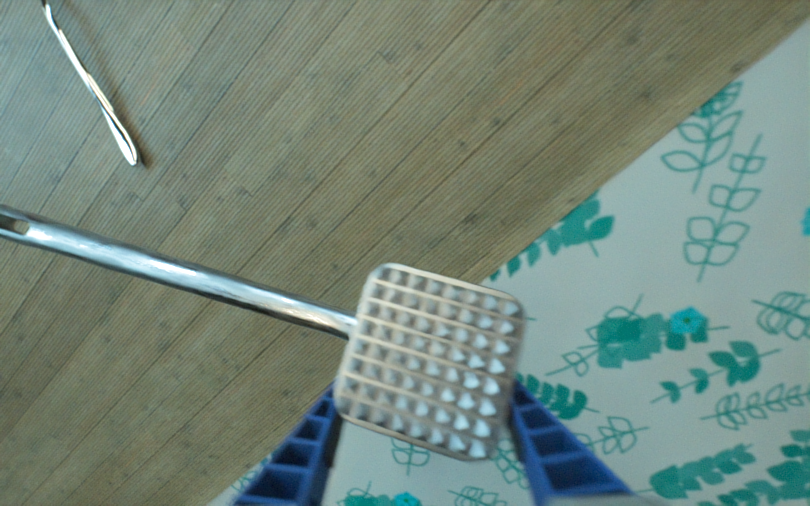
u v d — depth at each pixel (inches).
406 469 12.18
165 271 5.40
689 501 11.18
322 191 9.84
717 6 7.69
